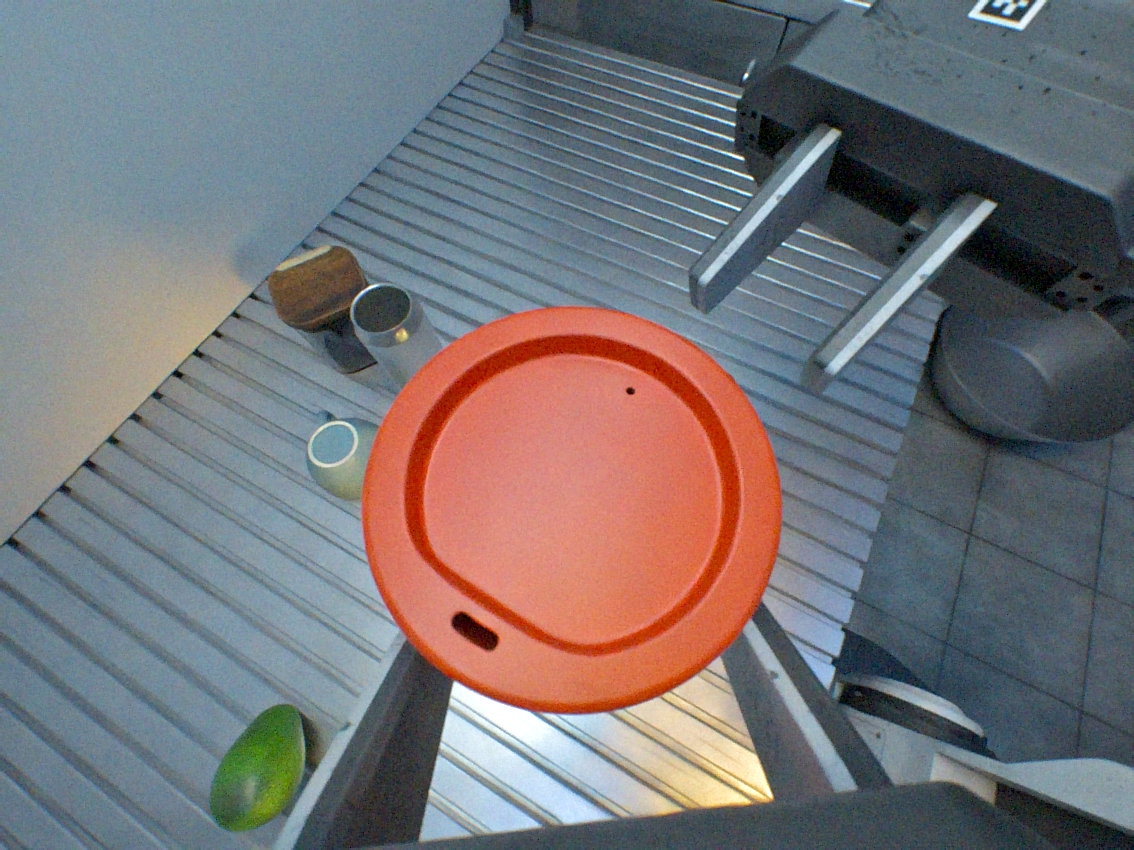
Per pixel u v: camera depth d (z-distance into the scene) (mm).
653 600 100
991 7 123
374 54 643
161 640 466
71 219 443
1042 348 1347
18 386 461
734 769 415
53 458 514
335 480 482
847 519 499
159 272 527
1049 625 1099
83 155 431
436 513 106
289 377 582
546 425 115
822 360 128
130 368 543
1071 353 1301
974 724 457
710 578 97
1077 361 1291
